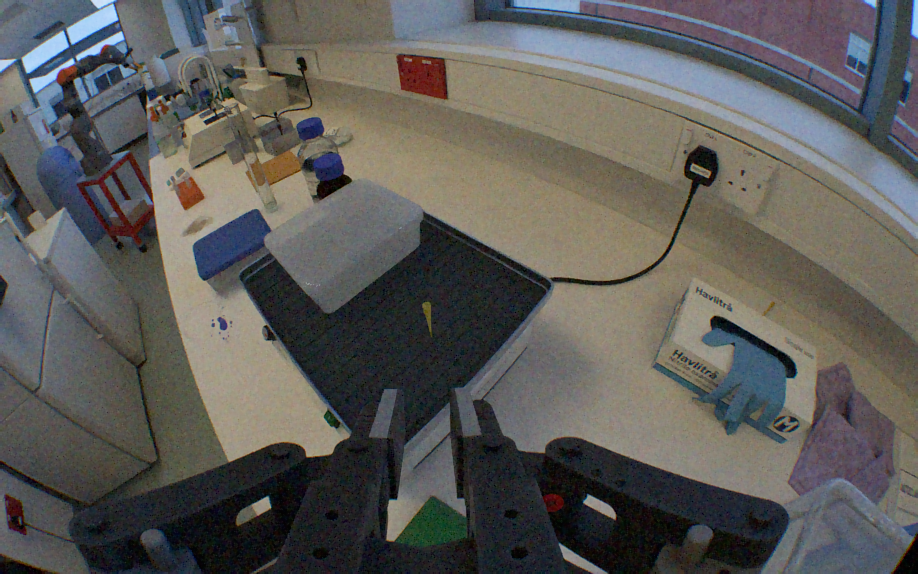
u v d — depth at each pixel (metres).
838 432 0.149
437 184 0.725
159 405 1.249
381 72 0.826
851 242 0.197
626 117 0.433
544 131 0.565
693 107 0.342
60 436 0.641
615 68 0.453
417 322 0.329
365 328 0.329
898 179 0.156
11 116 1.772
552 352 0.404
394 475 0.079
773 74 0.411
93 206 2.003
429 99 0.749
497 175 0.725
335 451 0.071
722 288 0.413
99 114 4.092
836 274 0.227
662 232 0.527
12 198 1.889
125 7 3.955
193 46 4.907
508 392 0.374
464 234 0.400
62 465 0.648
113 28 4.319
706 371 0.287
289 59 1.176
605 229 0.557
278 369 0.431
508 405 0.361
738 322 0.303
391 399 0.105
